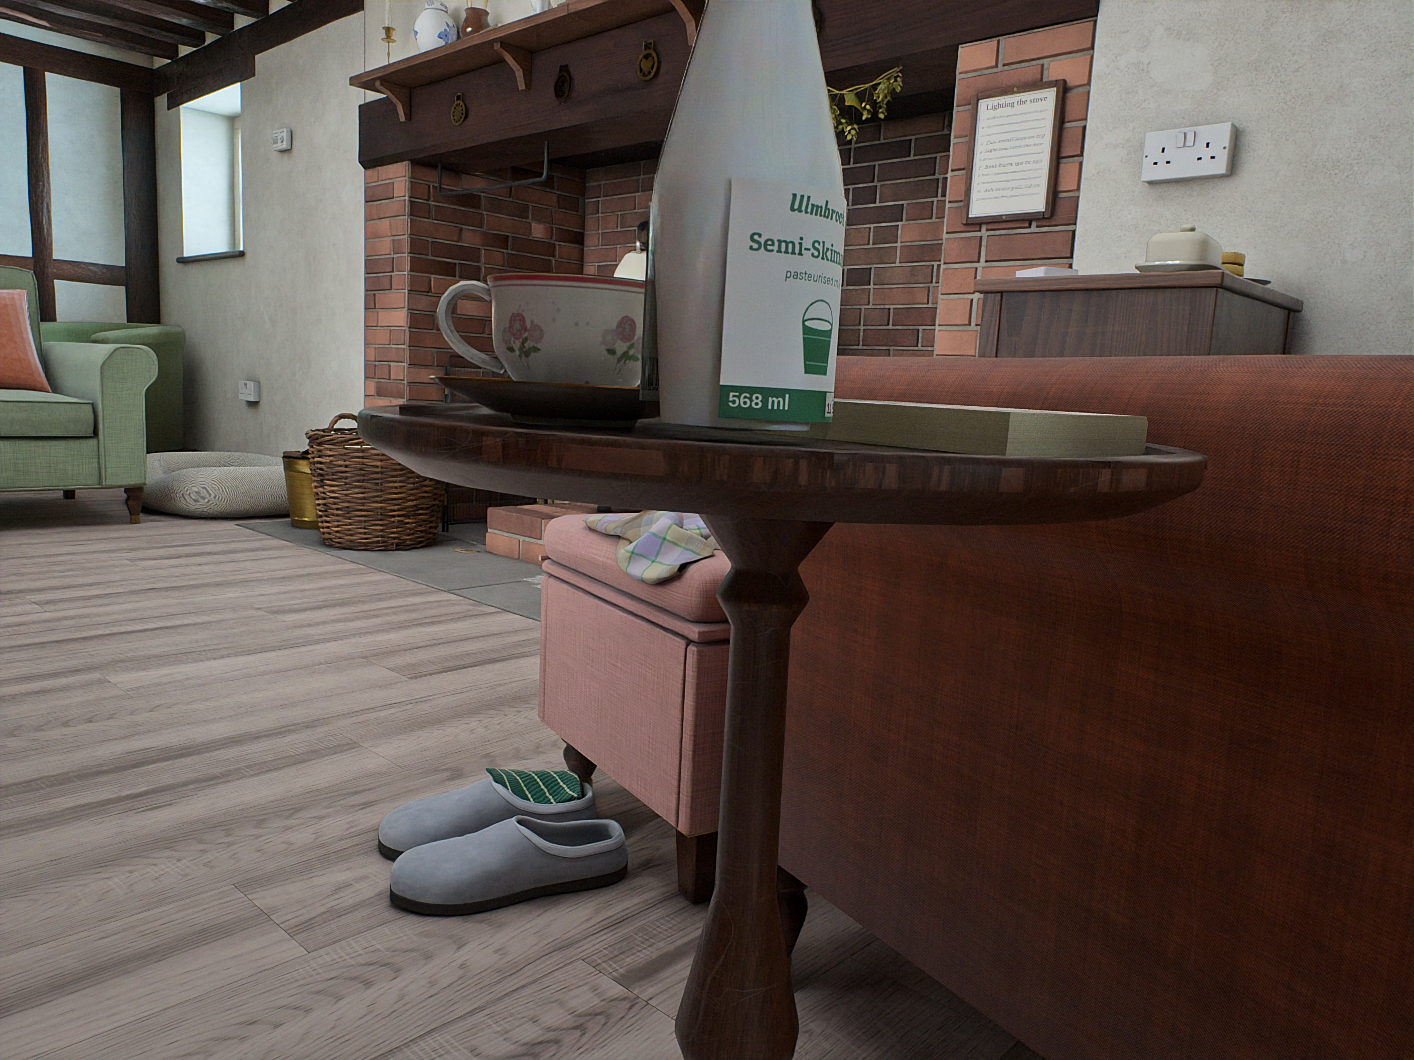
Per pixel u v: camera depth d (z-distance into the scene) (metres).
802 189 0.366
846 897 0.886
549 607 1.404
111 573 2.763
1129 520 0.583
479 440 0.338
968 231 2.173
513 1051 0.899
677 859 1.183
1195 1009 0.608
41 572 2.731
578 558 1.299
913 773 0.808
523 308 0.467
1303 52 1.723
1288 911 0.558
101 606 2.399
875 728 0.846
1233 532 0.531
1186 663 0.605
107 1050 0.873
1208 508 0.542
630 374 0.488
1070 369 0.642
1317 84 1.712
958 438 0.418
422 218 3.732
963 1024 0.971
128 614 2.338
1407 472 0.460
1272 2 1.749
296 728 1.665
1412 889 0.505
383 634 2.278
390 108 3.657
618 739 1.235
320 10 3.986
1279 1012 0.564
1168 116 1.878
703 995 0.520
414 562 3.116
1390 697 0.511
